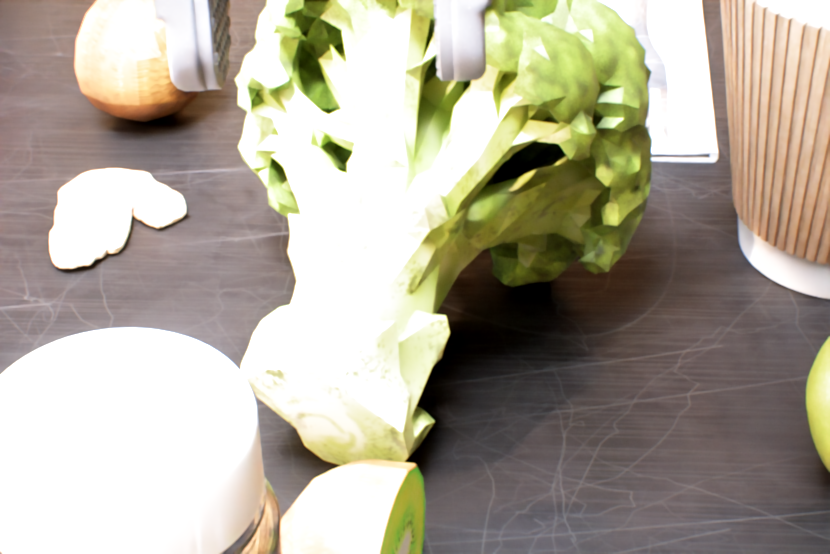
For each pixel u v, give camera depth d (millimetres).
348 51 625
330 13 627
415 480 544
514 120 607
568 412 637
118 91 757
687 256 707
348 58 625
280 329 599
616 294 689
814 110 634
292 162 643
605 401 641
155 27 750
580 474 612
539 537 590
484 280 696
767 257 690
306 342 581
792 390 645
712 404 639
